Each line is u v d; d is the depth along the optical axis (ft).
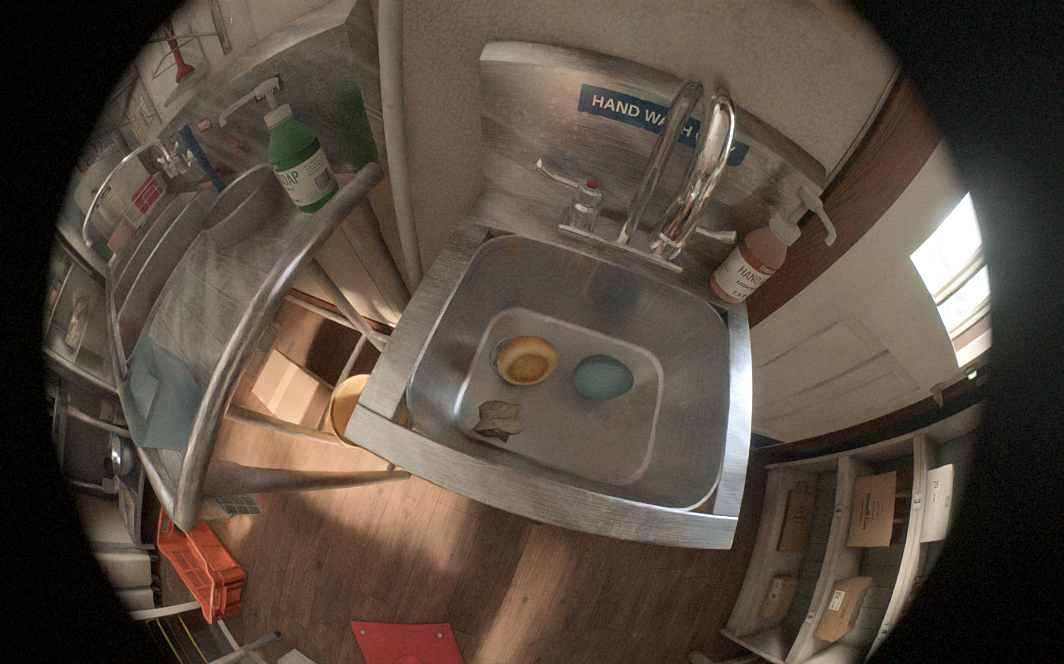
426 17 0.495
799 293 0.946
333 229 0.917
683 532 0.577
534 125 0.773
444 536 2.778
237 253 0.875
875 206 0.355
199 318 0.723
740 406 0.736
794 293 0.905
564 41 0.528
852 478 1.485
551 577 2.599
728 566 2.485
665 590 2.437
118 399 1.300
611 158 0.794
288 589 2.069
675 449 0.930
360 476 1.846
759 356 1.497
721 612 2.125
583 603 2.427
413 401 0.739
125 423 1.672
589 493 0.635
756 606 1.809
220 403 0.568
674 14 0.329
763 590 1.918
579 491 0.636
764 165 0.547
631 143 0.717
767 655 0.928
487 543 2.774
